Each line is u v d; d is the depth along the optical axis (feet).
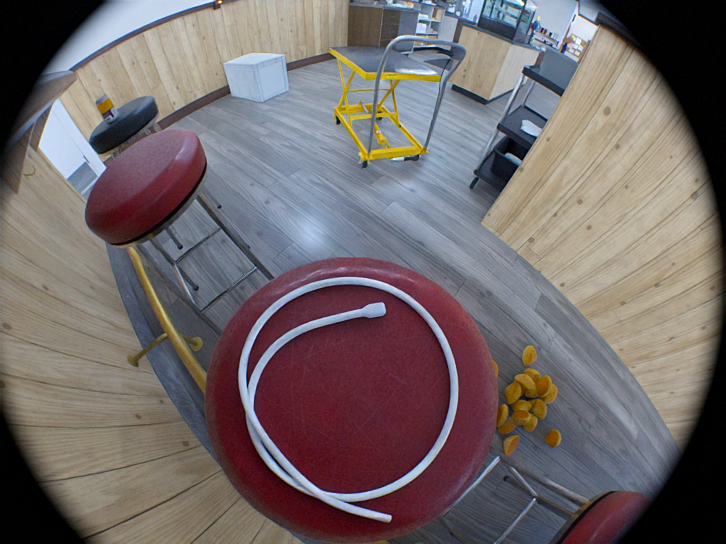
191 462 1.716
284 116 5.825
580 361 3.127
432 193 4.574
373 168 4.816
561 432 2.606
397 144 5.292
